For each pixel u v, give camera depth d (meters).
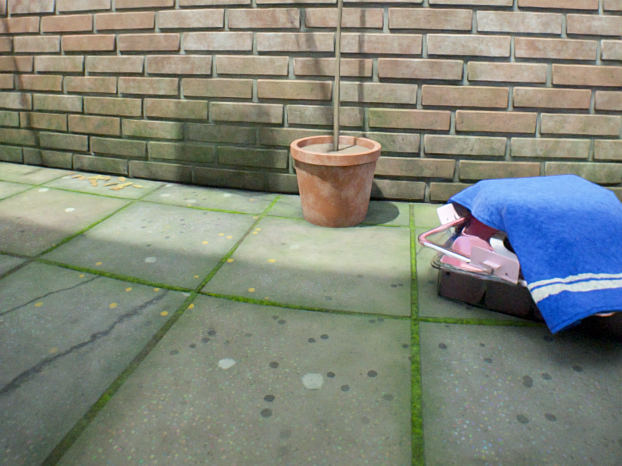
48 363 0.530
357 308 0.713
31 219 1.004
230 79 1.304
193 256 0.885
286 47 1.261
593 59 1.122
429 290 0.771
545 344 0.596
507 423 0.457
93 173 1.442
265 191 1.329
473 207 0.868
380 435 0.445
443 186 1.231
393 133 1.239
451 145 1.214
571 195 0.753
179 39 1.318
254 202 1.237
